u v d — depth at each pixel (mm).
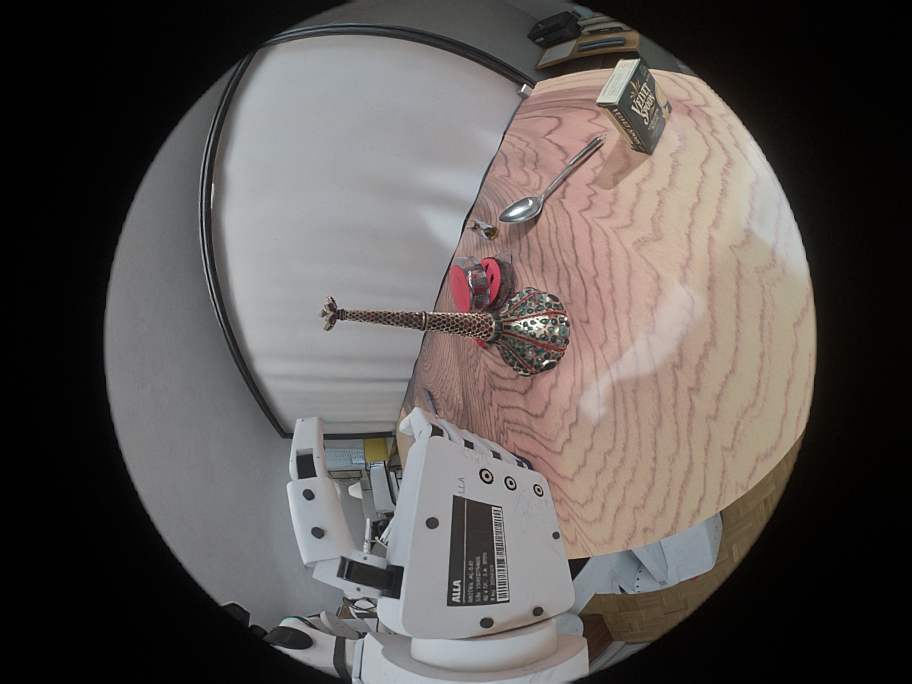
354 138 287
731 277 72
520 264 338
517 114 309
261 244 351
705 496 65
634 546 109
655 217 136
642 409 158
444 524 53
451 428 127
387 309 639
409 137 327
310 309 539
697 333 111
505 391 361
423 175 402
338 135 266
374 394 931
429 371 707
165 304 272
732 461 52
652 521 107
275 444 1668
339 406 919
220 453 646
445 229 526
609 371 199
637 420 161
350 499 4021
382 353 758
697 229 96
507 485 83
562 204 251
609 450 184
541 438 278
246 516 647
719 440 74
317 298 524
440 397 615
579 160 199
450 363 564
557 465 245
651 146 102
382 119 271
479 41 314
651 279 154
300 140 232
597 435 201
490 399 398
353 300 575
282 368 634
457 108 295
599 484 183
